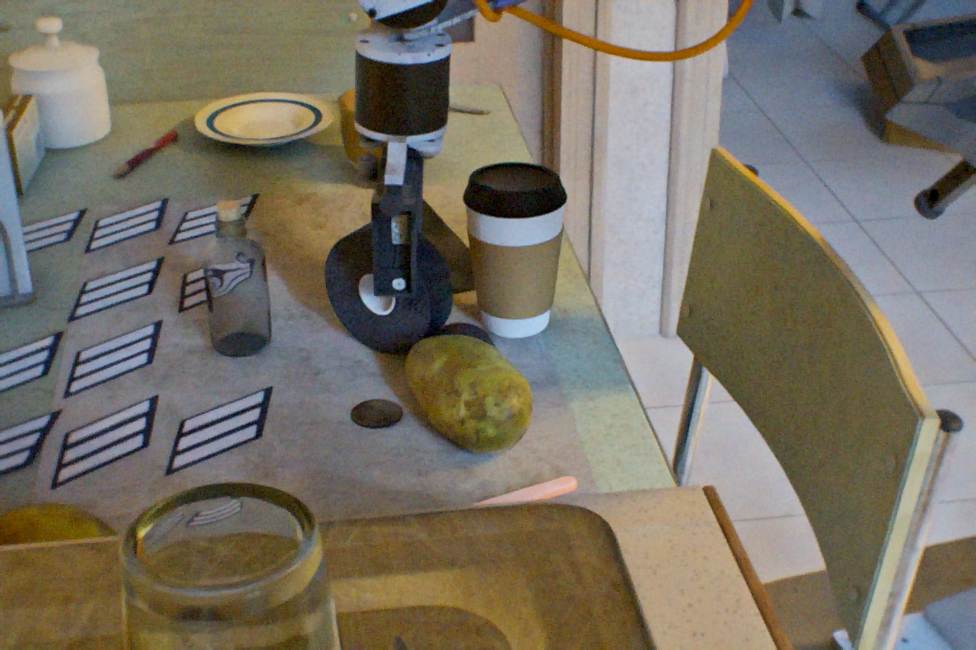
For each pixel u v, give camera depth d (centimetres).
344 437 88.7
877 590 83.2
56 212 117.8
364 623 52.0
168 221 115.8
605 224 242.0
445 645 51.0
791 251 100.8
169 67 156.0
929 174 311.5
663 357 246.0
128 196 120.4
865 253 279.1
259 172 124.5
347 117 119.5
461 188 120.8
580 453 87.0
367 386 93.9
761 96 353.2
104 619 51.9
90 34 153.6
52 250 111.8
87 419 90.8
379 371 95.5
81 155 128.2
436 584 53.2
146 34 154.5
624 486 84.3
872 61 52.7
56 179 123.6
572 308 103.0
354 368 95.8
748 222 106.5
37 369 96.0
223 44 155.4
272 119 133.9
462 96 140.0
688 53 87.1
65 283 107.0
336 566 53.8
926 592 118.9
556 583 52.9
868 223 290.7
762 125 336.7
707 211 112.1
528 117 239.3
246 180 123.1
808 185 307.1
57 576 53.5
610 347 98.2
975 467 217.2
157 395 92.9
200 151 128.7
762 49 383.3
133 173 124.6
